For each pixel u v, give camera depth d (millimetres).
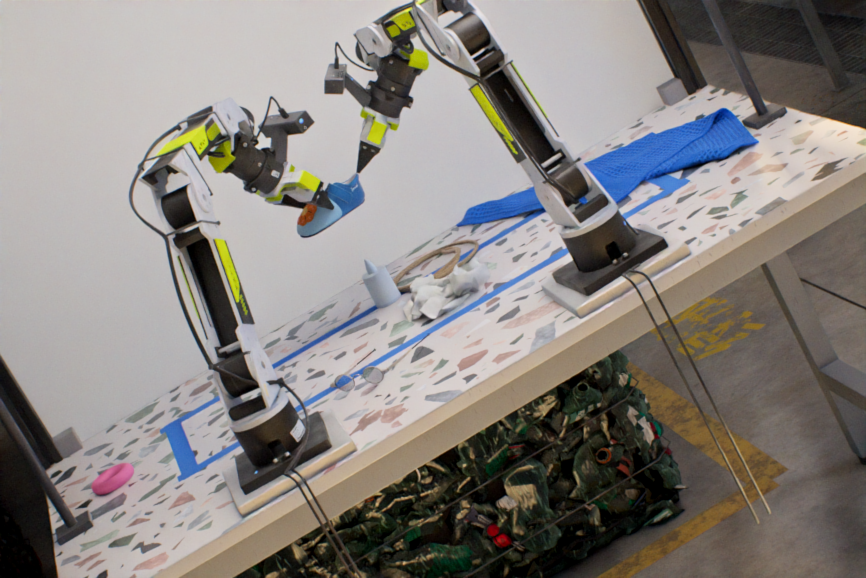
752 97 3407
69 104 3583
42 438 3646
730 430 4444
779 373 4586
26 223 3607
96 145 3607
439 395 3003
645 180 3450
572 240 3042
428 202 3757
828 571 3711
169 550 2977
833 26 6887
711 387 4701
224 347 3019
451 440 2987
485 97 3041
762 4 7627
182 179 3651
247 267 3708
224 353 3036
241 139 3283
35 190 3599
